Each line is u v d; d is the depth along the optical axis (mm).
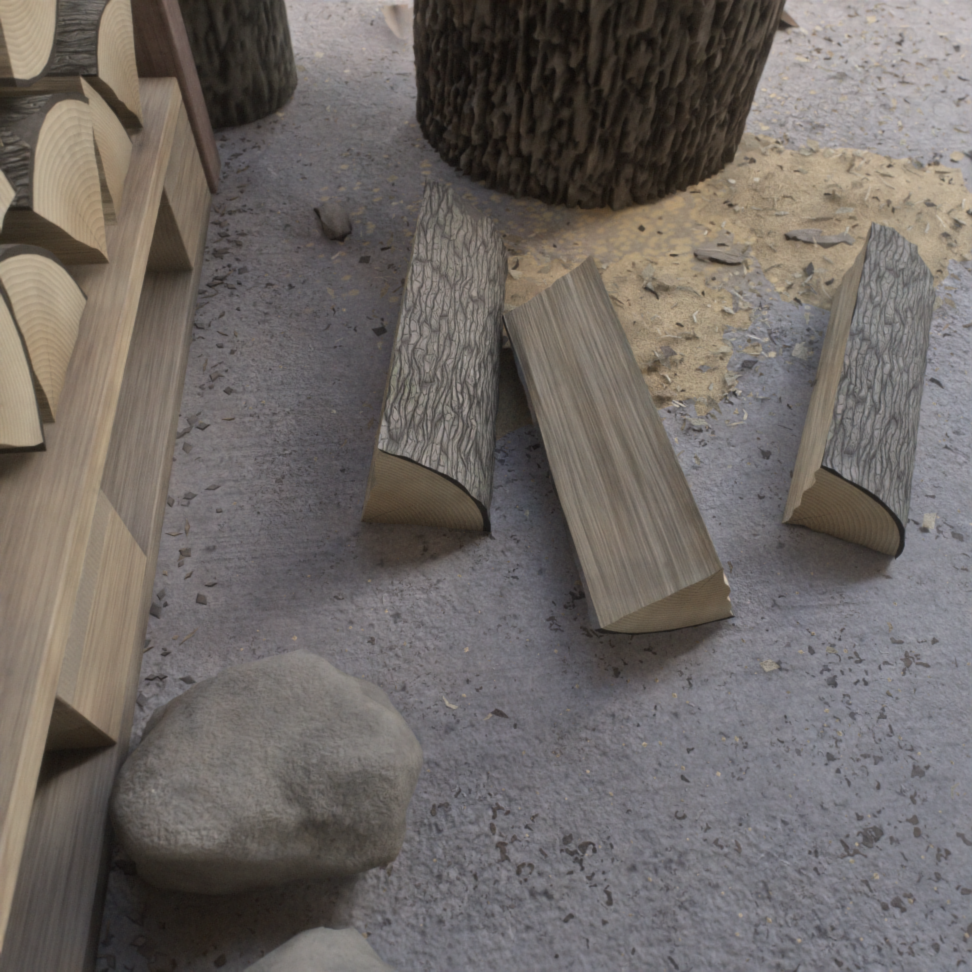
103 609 520
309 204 898
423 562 642
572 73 790
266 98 978
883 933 502
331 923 494
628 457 612
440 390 628
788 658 606
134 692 566
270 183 918
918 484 704
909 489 653
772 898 511
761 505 685
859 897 513
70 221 553
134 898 498
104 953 481
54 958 460
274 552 642
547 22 752
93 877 484
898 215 910
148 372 718
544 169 881
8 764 404
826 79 1094
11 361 476
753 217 908
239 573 630
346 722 473
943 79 1105
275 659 501
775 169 952
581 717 574
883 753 567
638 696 584
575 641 607
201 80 924
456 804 537
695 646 608
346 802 459
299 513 664
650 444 602
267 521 659
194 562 634
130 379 712
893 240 765
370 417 726
